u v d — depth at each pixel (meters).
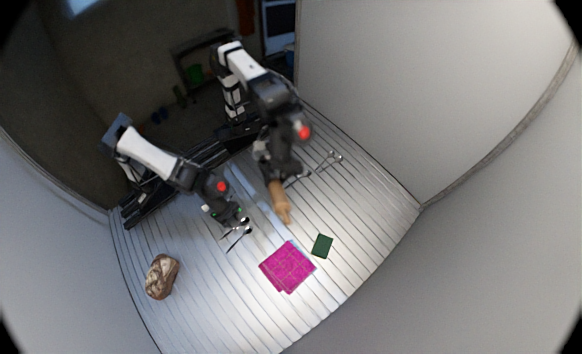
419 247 0.437
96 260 0.428
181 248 0.616
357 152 0.847
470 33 0.222
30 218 0.176
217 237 0.644
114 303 0.387
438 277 0.250
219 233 0.652
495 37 0.169
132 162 0.473
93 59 0.988
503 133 0.284
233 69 0.414
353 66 0.610
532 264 0.073
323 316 0.520
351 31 0.510
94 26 0.739
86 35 0.732
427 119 0.495
